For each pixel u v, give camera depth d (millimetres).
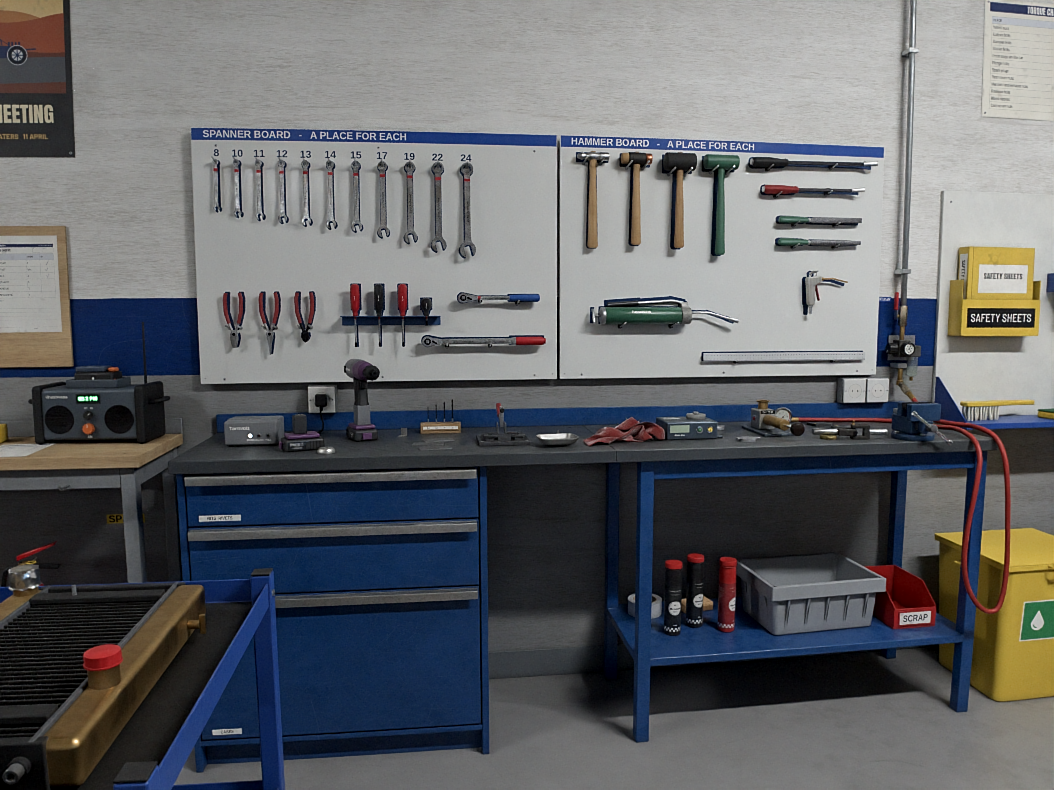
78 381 2249
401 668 2165
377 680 2159
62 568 2468
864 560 2843
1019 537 2696
